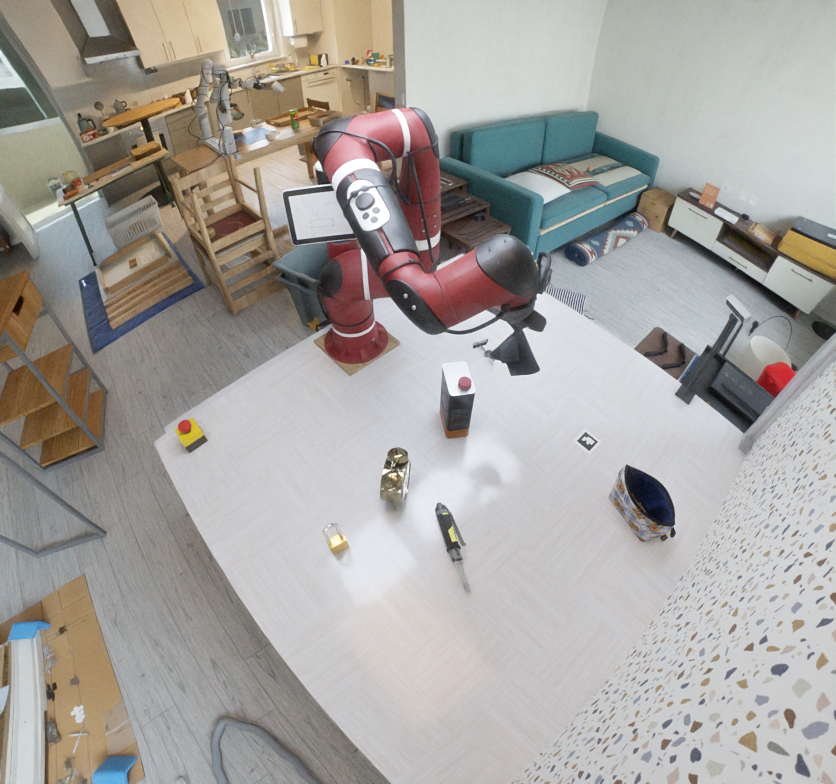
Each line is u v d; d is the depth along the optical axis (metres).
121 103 3.774
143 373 2.402
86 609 1.500
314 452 1.154
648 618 0.841
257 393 1.286
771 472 0.763
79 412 1.902
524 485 1.079
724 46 2.299
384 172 4.045
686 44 2.444
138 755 1.163
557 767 0.561
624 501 0.953
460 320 0.606
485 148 2.700
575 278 2.864
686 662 0.515
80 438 2.026
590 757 0.507
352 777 1.168
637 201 3.399
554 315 1.478
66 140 4.714
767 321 2.645
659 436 1.154
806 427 0.707
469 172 2.627
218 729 1.227
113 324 2.667
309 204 0.965
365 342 1.317
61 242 3.821
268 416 1.231
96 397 2.212
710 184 2.723
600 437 1.160
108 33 3.316
